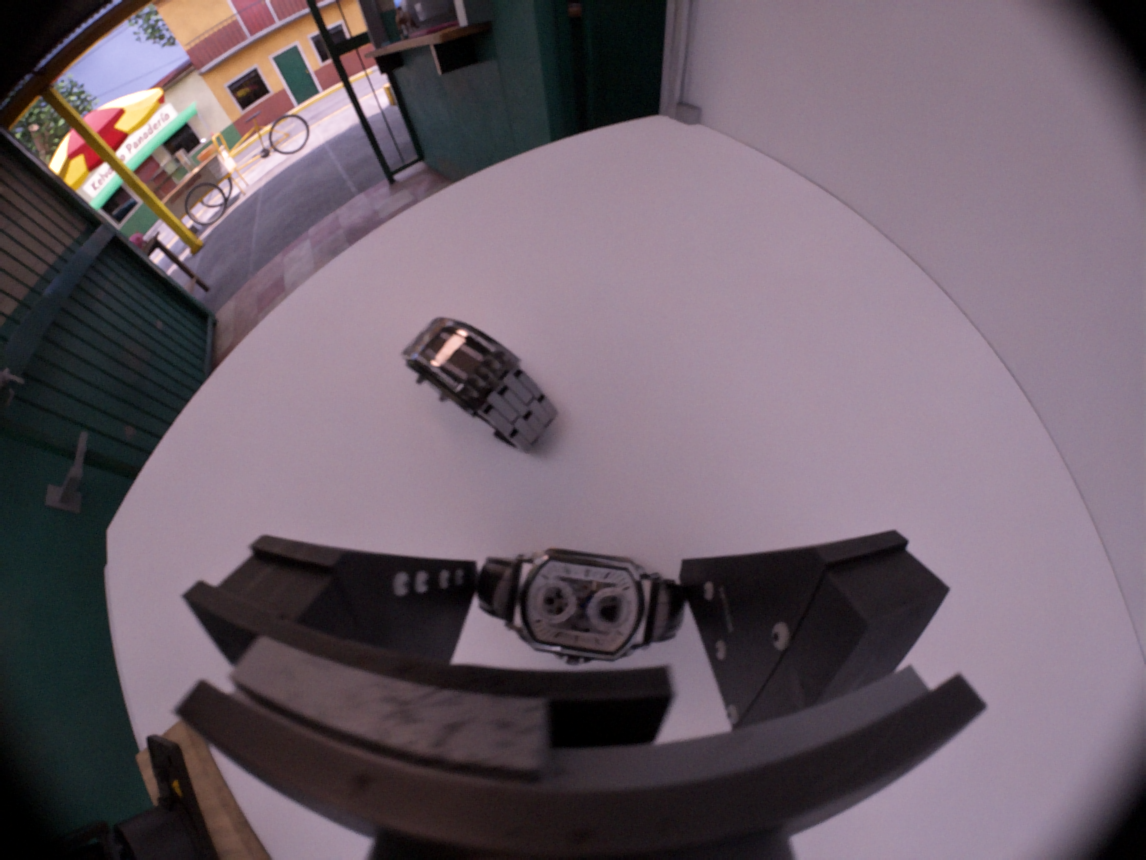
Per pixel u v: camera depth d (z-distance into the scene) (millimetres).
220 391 239
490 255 257
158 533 185
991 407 181
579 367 213
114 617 143
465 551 177
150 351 800
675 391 203
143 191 1237
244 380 239
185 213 2089
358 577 54
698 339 216
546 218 272
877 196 240
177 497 198
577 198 282
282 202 2115
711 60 261
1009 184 102
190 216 2142
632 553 172
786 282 233
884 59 120
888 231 257
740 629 76
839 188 276
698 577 113
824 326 217
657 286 234
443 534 181
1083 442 117
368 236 293
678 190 283
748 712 62
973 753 78
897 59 110
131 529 187
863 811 87
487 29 534
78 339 391
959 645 119
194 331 1279
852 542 50
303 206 1946
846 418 190
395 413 210
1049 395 150
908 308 223
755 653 65
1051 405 150
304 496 193
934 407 187
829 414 191
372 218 1642
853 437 185
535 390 163
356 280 266
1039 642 94
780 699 51
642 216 266
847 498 171
